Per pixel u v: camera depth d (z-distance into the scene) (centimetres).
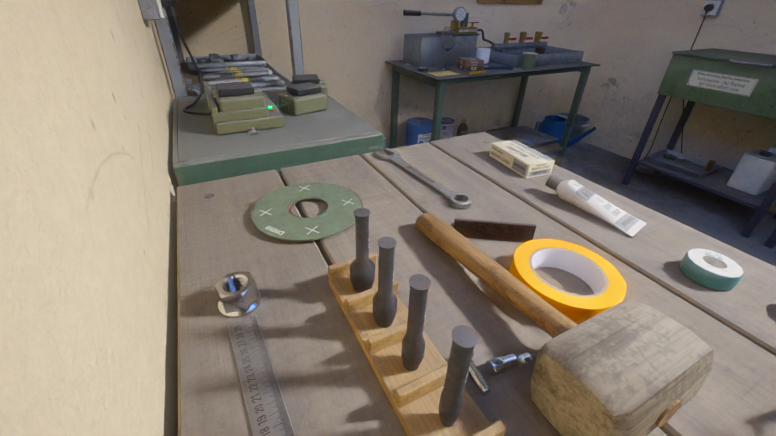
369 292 35.9
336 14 200.8
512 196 60.2
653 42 264.2
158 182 51.7
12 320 13.6
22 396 13.2
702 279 41.9
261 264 43.7
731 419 28.8
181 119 85.4
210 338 34.3
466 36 212.3
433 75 189.2
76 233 20.9
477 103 280.2
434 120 197.6
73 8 30.7
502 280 37.1
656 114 227.6
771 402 30.1
